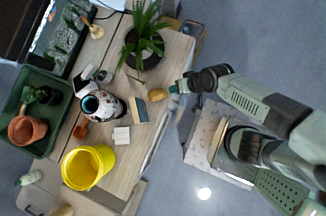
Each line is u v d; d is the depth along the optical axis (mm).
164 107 892
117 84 940
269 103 333
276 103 328
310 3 1608
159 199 1649
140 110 769
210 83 449
